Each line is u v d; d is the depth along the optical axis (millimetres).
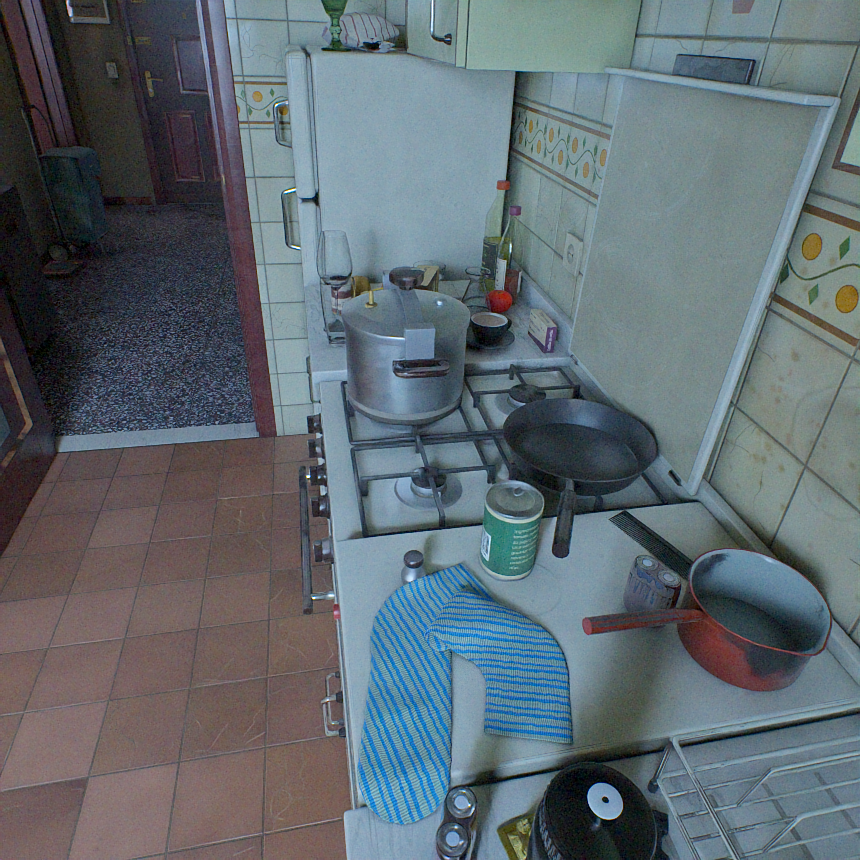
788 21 759
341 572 818
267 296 2350
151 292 4030
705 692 687
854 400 708
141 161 5707
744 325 836
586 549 871
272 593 1946
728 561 771
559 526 789
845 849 572
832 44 702
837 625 747
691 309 946
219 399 2928
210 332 3549
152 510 2252
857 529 718
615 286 1170
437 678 685
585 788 379
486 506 783
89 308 3775
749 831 582
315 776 1478
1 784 1437
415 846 561
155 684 1666
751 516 895
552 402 1135
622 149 1122
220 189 5964
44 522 2178
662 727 650
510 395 1255
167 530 2167
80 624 1821
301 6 1894
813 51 727
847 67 684
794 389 796
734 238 846
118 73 5322
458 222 1766
